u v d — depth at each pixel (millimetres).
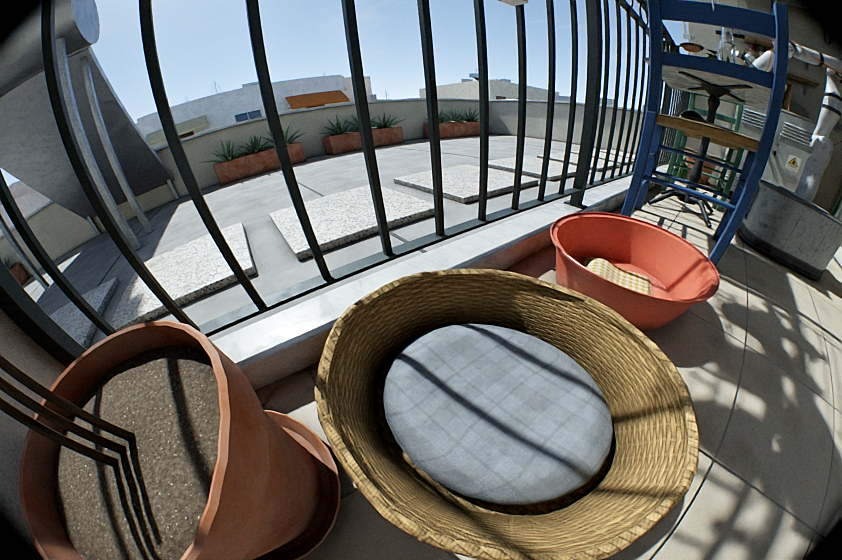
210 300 575
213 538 57
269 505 116
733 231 436
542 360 320
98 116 625
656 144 692
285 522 133
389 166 1685
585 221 571
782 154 719
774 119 207
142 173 1531
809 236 378
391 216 837
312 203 1041
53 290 744
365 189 1136
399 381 313
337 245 747
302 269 662
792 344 270
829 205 609
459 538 126
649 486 138
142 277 219
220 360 148
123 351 174
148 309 511
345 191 1141
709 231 739
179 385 159
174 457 105
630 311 371
